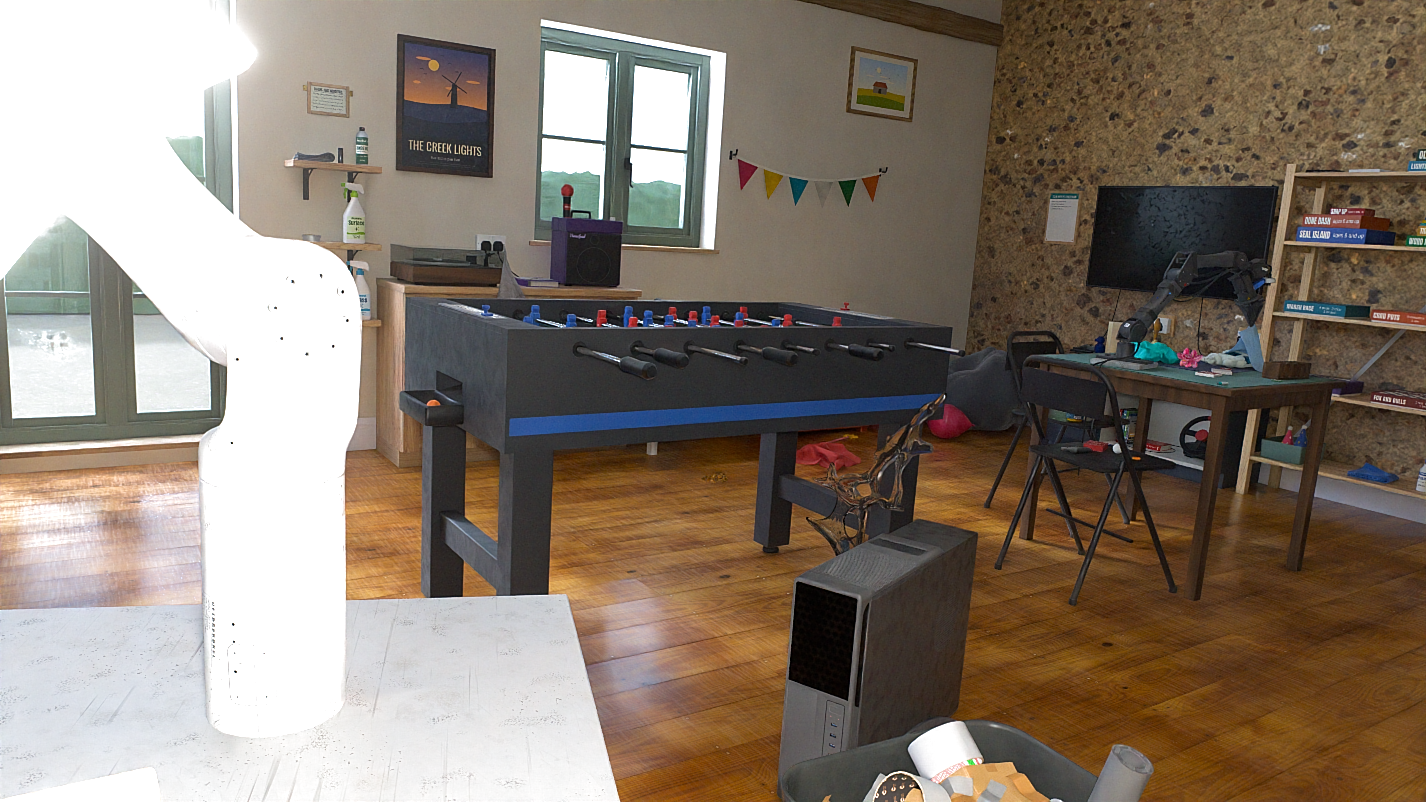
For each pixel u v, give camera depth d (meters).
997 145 6.544
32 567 2.956
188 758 0.622
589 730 0.688
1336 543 4.111
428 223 4.645
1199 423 5.394
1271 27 5.038
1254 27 5.106
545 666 0.782
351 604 0.879
